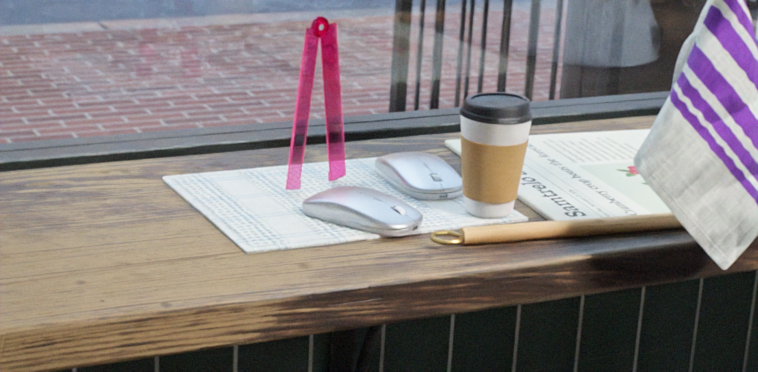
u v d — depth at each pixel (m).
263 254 1.332
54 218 1.388
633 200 1.510
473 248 1.375
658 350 1.960
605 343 1.917
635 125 1.795
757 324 2.024
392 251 1.357
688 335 1.975
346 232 1.389
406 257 1.345
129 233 1.363
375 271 1.309
